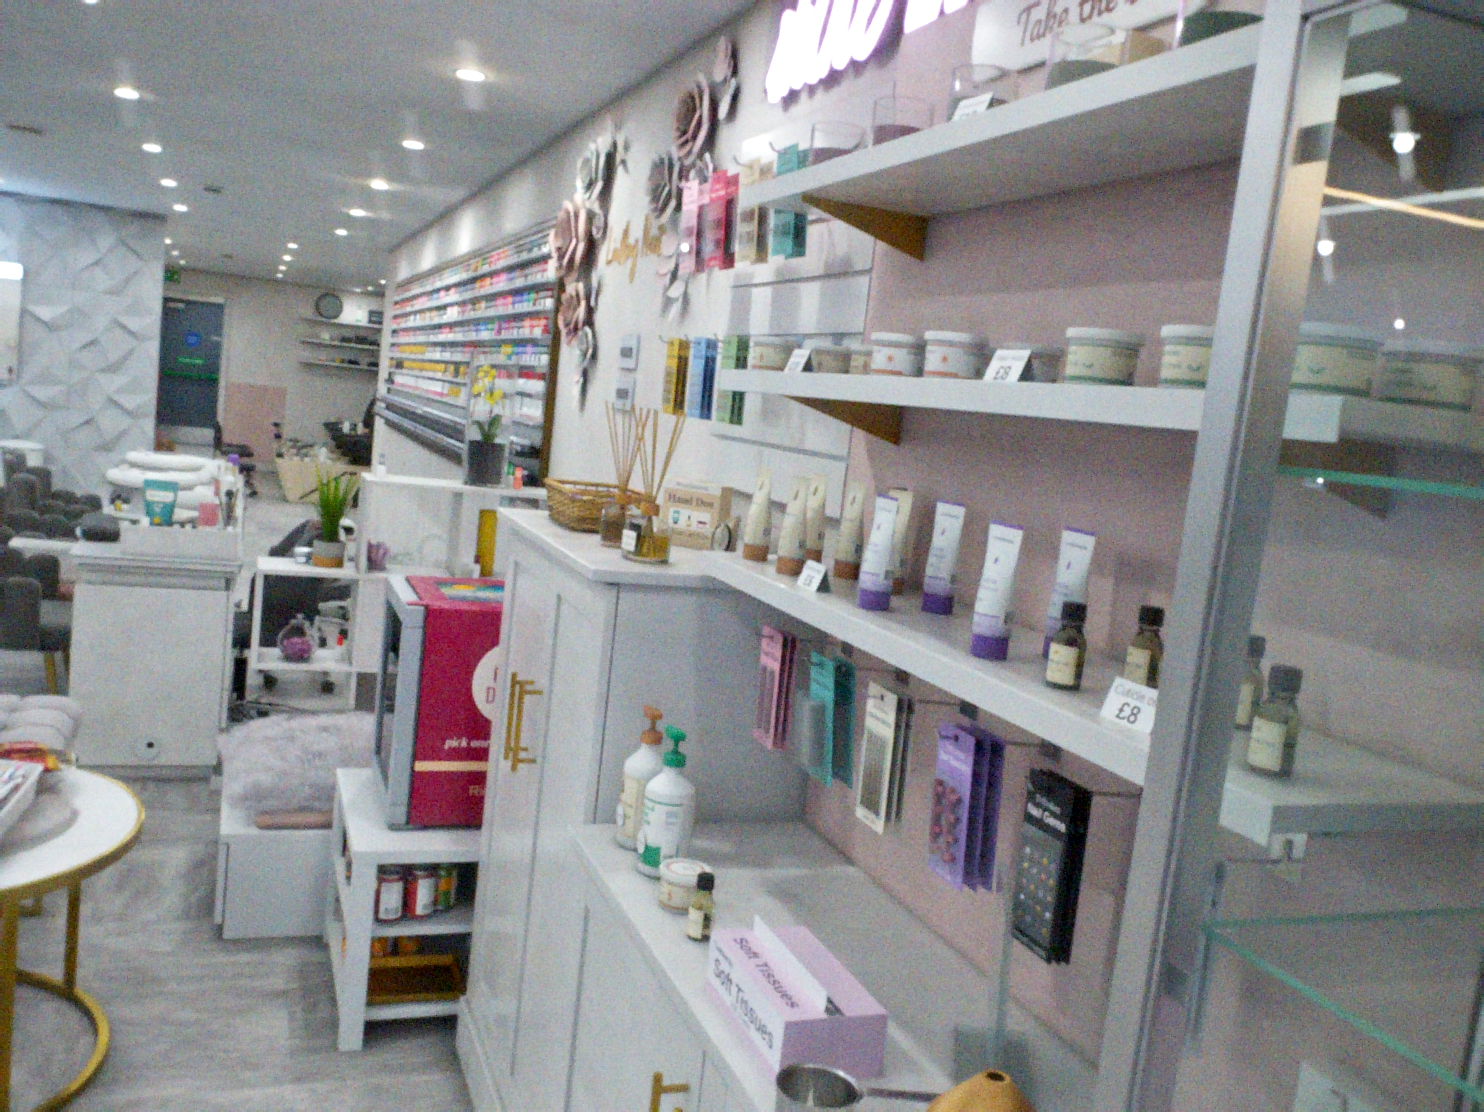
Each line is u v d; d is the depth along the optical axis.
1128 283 1.425
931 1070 1.348
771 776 2.114
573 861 2.044
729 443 2.560
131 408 8.807
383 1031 2.852
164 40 3.620
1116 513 1.419
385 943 3.036
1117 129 1.217
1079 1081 1.361
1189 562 0.793
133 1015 2.798
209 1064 2.642
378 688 3.148
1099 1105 0.840
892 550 1.548
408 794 2.828
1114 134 1.237
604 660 1.979
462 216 6.299
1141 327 1.399
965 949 1.646
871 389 1.480
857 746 1.959
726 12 2.757
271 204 7.367
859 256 2.065
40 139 5.843
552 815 2.223
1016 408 1.200
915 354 1.511
